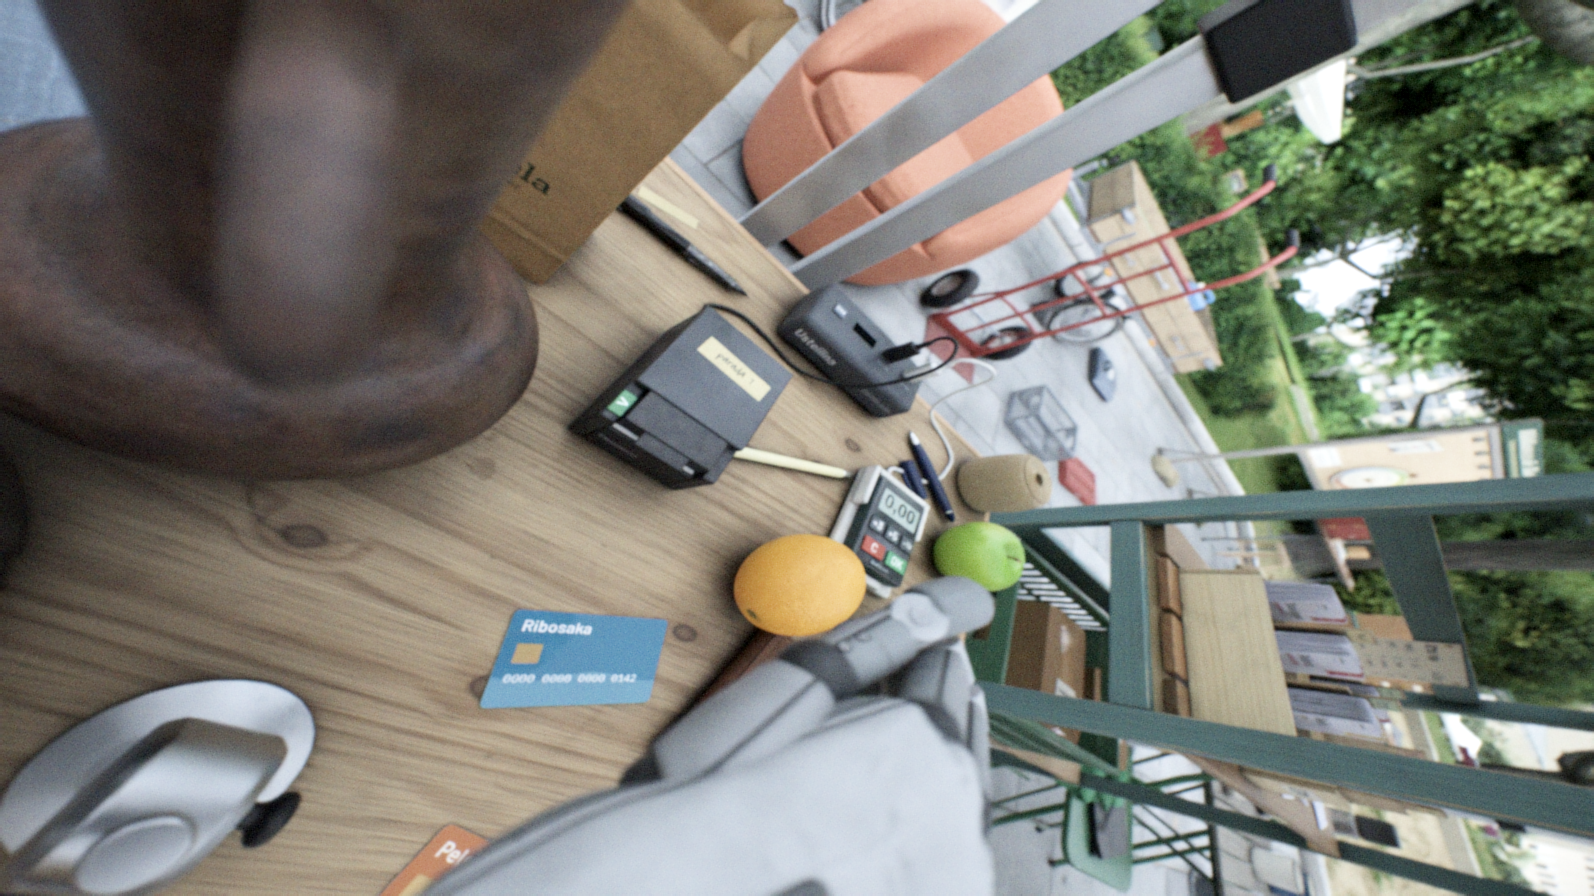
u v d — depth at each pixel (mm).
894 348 450
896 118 357
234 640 189
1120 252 1761
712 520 341
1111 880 1120
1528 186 15376
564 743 250
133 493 183
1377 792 375
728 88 178
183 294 121
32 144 125
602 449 304
